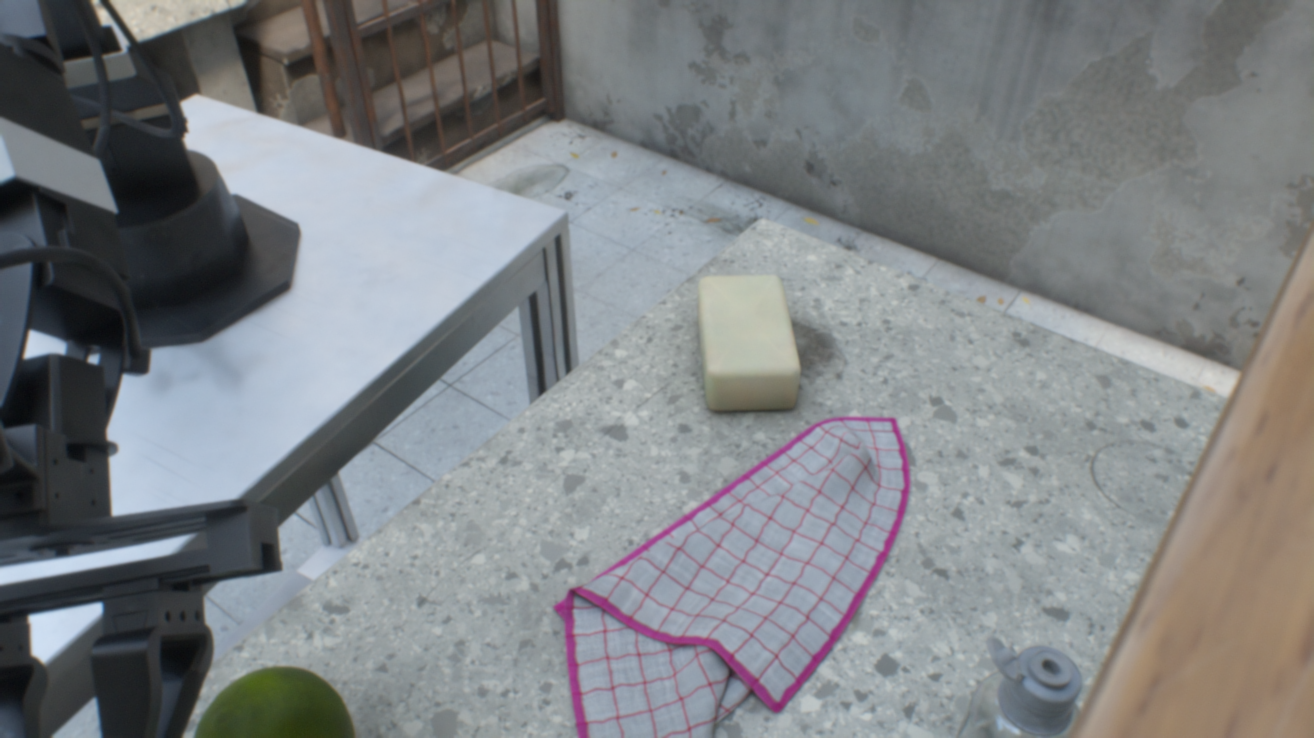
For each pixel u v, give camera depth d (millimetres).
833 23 2165
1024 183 2091
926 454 670
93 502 369
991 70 2004
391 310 783
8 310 361
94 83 686
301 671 480
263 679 465
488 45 2507
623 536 618
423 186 924
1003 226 2176
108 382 407
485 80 2608
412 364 762
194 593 376
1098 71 1877
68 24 653
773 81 2344
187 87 2300
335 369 730
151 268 748
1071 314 2166
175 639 359
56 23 649
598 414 700
